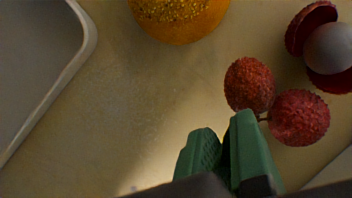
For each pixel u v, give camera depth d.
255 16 0.145
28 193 0.197
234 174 0.073
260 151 0.074
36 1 0.154
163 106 0.165
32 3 0.155
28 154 0.187
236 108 0.133
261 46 0.148
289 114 0.125
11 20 0.159
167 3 0.117
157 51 0.156
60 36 0.158
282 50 0.148
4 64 0.167
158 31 0.130
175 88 0.161
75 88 0.169
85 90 0.168
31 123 0.158
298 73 0.150
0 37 0.163
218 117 0.162
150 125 0.169
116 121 0.171
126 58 0.160
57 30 0.157
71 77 0.158
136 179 0.181
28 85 0.169
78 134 0.177
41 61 0.164
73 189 0.190
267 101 0.126
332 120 0.154
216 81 0.157
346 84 0.131
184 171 0.088
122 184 0.184
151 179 0.180
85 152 0.181
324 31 0.116
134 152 0.176
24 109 0.174
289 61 0.149
